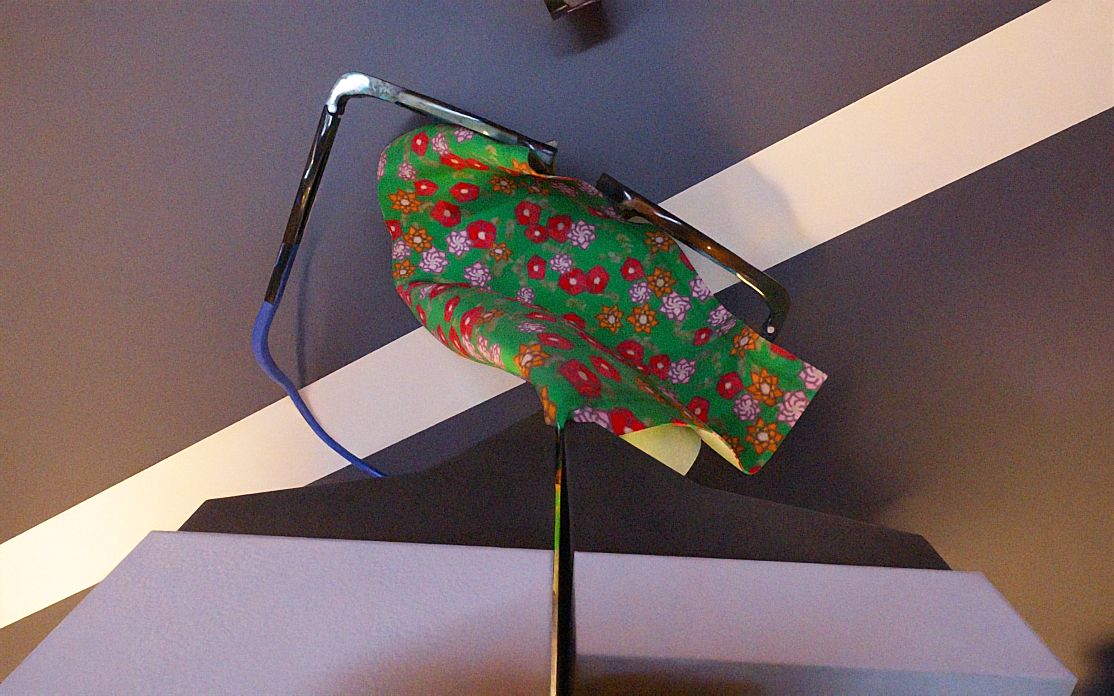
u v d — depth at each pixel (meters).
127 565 0.051
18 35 0.225
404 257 0.220
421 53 0.207
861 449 0.222
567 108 0.205
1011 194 0.194
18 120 0.233
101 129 0.230
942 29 0.185
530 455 0.085
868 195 0.200
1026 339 0.205
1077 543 0.220
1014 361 0.207
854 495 0.227
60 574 0.290
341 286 0.233
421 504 0.065
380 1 0.205
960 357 0.209
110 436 0.266
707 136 0.202
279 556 0.053
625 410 0.115
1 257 0.250
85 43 0.222
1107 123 0.185
